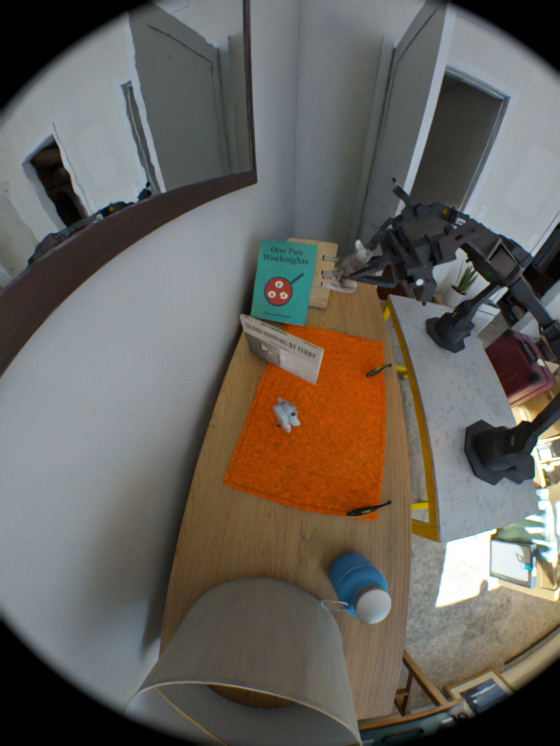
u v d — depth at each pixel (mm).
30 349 84
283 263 490
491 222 996
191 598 186
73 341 127
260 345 432
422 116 316
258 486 313
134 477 212
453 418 494
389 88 489
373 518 282
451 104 745
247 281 624
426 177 1481
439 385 563
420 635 441
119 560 150
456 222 372
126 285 182
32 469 79
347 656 135
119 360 190
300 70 489
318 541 263
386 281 273
